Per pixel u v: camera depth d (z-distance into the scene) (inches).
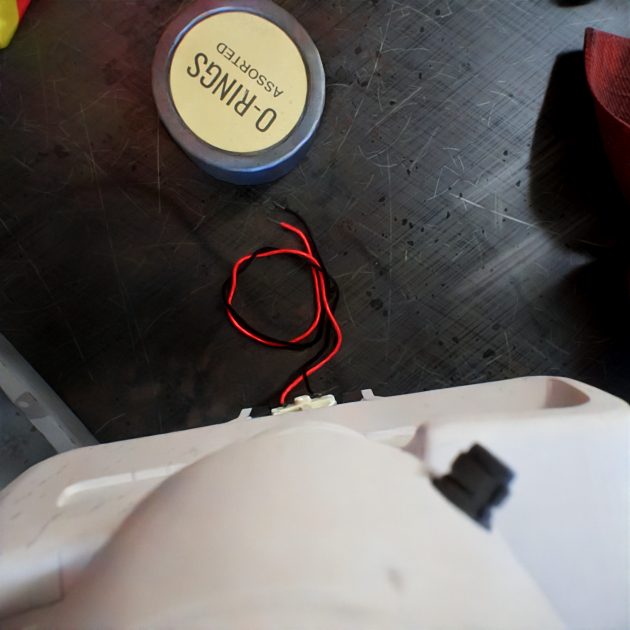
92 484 6.17
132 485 6.03
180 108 8.74
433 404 6.88
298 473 2.90
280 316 9.91
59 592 4.84
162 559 2.31
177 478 3.41
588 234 10.39
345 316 10.00
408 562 2.18
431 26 10.27
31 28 9.73
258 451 3.31
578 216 10.39
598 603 4.97
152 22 9.88
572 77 10.44
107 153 9.76
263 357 9.87
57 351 9.60
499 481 3.09
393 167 10.15
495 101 10.32
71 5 9.79
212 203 9.87
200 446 6.67
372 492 2.76
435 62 10.26
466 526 2.87
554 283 10.32
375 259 10.08
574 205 10.39
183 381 9.75
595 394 5.78
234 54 8.83
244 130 8.81
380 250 10.09
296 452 3.21
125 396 9.67
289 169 9.75
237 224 9.90
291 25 8.87
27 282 9.60
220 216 9.88
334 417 6.95
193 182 9.86
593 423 4.87
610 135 9.50
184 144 8.70
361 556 2.14
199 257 9.83
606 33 10.24
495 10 10.36
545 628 2.30
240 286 9.87
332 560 2.08
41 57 9.72
